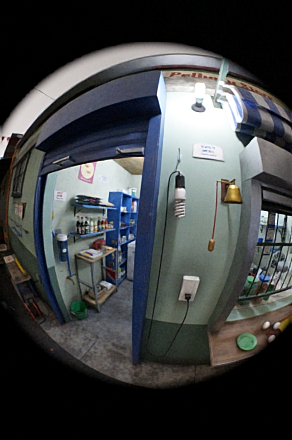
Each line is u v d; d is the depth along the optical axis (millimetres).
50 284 748
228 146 412
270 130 229
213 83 342
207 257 448
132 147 440
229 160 416
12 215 1155
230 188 332
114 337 813
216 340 286
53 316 758
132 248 2198
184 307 469
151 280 506
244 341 205
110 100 333
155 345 509
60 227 1021
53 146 604
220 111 403
